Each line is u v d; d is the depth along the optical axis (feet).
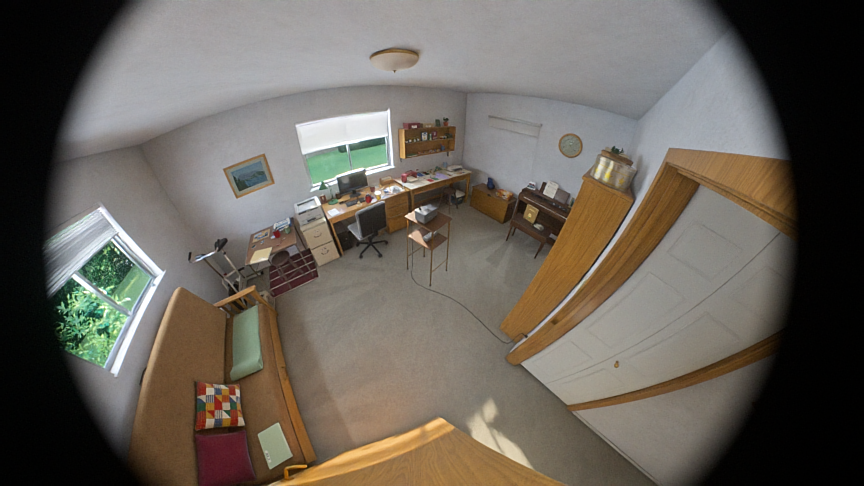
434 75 5.428
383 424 3.619
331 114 6.873
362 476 0.936
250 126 4.960
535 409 3.628
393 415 3.852
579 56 1.680
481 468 0.534
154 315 2.076
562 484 0.207
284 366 4.289
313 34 1.537
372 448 2.325
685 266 1.100
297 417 3.104
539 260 8.778
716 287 0.742
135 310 1.669
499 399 4.082
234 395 2.458
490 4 1.078
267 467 1.589
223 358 3.152
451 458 0.820
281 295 6.974
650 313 1.580
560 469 2.081
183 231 4.300
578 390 3.053
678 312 1.196
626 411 1.848
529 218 8.866
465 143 12.799
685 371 0.995
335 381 4.517
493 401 4.059
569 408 3.306
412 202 10.340
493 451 0.659
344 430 3.352
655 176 1.225
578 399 3.086
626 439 1.732
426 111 9.695
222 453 1.235
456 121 11.394
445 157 12.614
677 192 0.989
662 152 1.219
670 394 1.119
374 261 8.921
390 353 5.462
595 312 2.485
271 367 3.595
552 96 5.869
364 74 4.683
